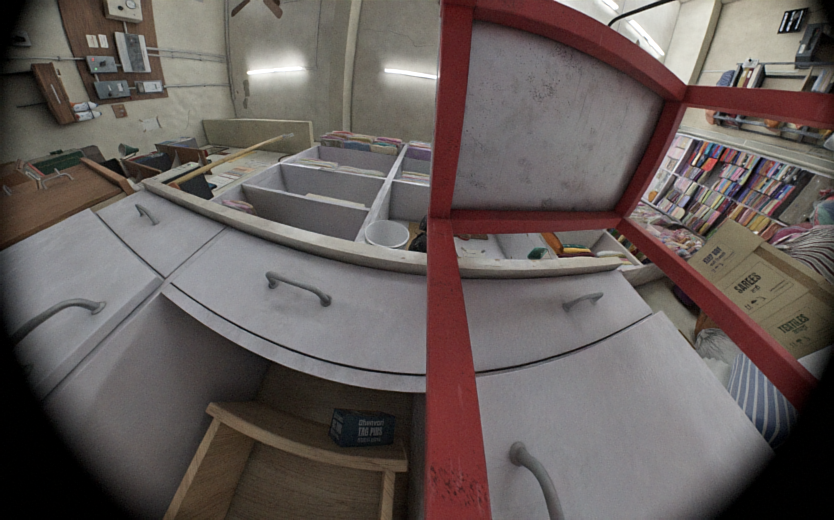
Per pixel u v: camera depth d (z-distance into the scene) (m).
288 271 0.205
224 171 1.109
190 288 0.115
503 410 0.091
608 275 0.283
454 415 0.052
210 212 0.219
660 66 0.089
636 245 0.186
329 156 1.332
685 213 1.158
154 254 0.112
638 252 0.586
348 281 0.222
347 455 0.104
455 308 0.115
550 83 0.152
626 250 0.646
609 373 0.099
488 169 0.215
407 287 0.235
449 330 0.099
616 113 0.157
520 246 0.790
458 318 0.107
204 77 1.237
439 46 0.142
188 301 0.102
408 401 0.298
